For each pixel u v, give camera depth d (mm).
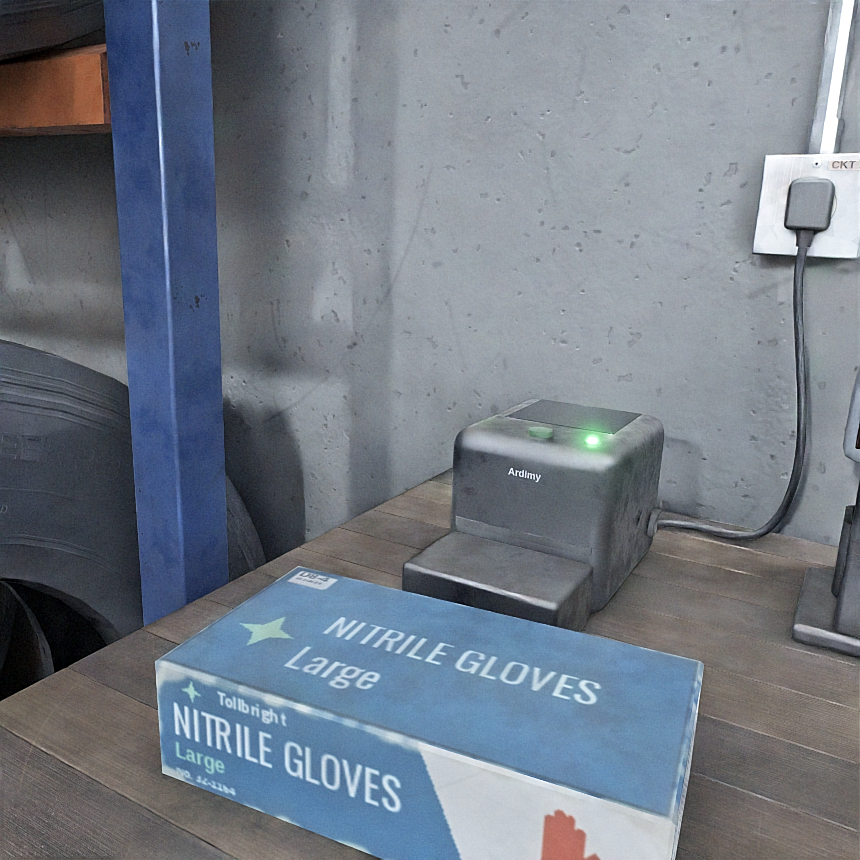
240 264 1052
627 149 770
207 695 366
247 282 1052
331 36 911
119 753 407
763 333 741
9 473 691
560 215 817
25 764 396
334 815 349
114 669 481
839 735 442
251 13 961
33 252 1269
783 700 473
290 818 361
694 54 723
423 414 953
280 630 408
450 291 900
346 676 368
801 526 759
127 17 608
